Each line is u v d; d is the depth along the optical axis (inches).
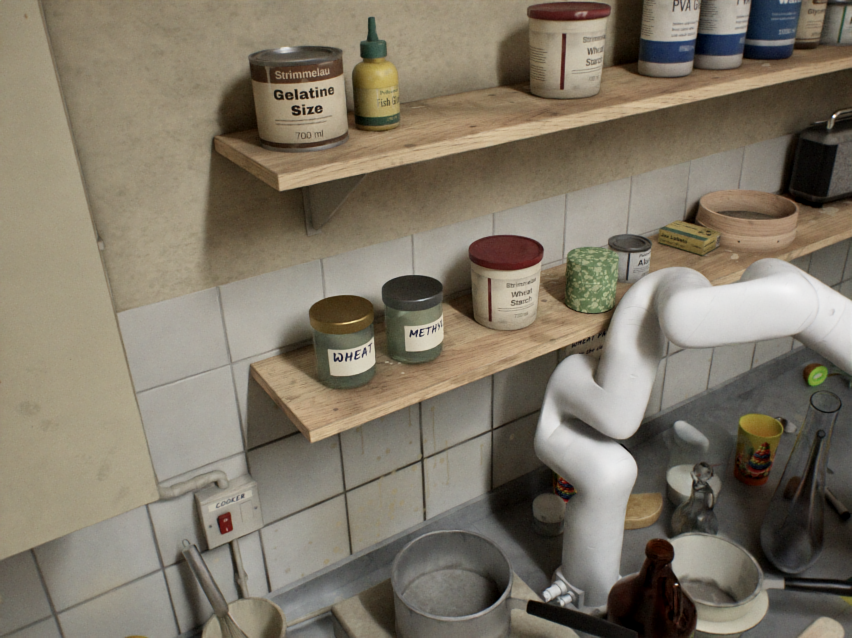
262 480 48.01
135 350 40.41
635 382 44.93
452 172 46.84
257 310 43.33
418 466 54.90
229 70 37.56
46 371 26.31
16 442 26.68
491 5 43.92
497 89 45.29
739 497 61.14
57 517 28.56
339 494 51.80
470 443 56.87
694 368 68.80
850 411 70.62
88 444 28.12
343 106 35.69
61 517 28.64
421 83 43.42
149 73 35.69
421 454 54.51
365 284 46.56
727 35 46.74
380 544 55.34
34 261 24.78
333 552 53.55
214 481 45.35
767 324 40.00
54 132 23.68
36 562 42.06
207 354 42.72
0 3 21.73
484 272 45.12
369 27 36.42
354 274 45.87
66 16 33.09
